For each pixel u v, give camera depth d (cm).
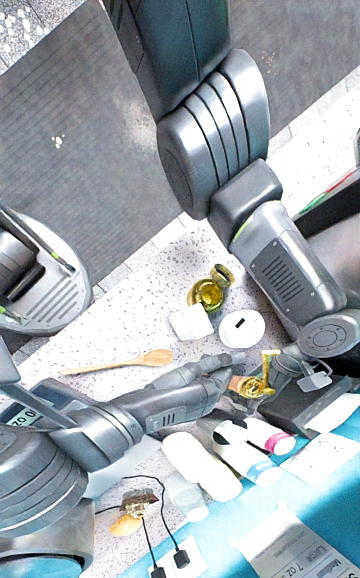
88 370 37.4
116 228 93.4
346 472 45.1
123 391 43.0
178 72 16.3
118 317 36.1
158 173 89.7
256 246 23.5
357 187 21.2
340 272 29.6
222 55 16.4
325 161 36.0
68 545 33.6
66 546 33.2
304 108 96.9
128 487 57.1
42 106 71.4
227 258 37.8
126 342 38.6
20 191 78.6
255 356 51.0
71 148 78.0
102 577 61.1
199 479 44.9
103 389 41.3
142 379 43.3
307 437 52.2
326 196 25.7
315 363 31.8
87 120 76.3
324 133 33.9
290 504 47.1
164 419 17.5
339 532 38.7
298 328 45.6
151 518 66.5
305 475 48.6
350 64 95.2
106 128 78.7
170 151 20.2
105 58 71.3
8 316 73.8
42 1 62.8
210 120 18.0
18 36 64.0
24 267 67.7
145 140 83.8
